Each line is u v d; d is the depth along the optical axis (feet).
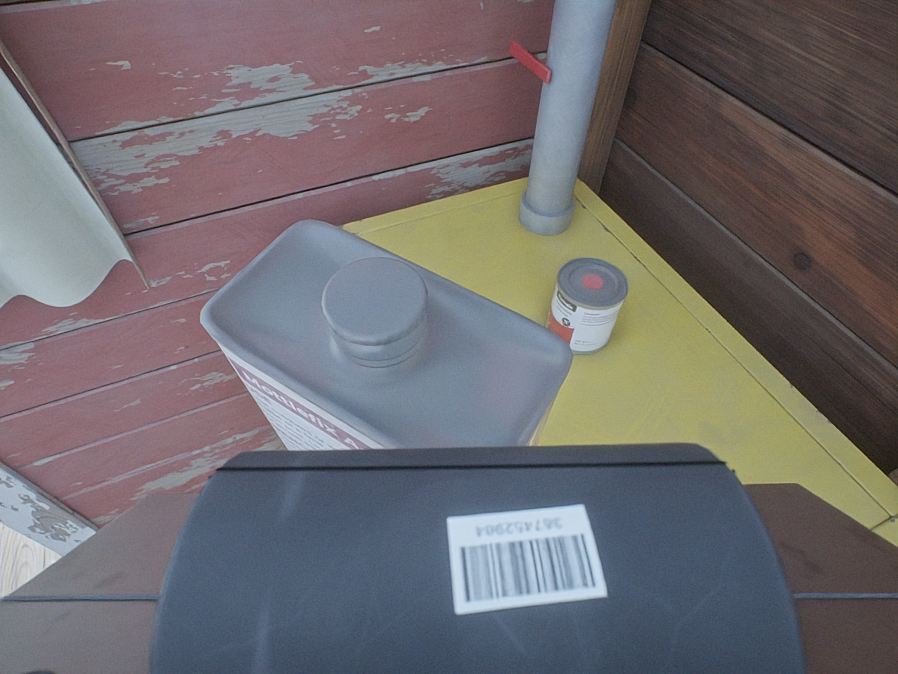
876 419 1.878
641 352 1.883
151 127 1.880
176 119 1.883
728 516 0.180
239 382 3.030
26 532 3.138
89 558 0.257
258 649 0.164
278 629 0.166
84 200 1.879
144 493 3.426
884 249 1.672
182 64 1.766
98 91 1.724
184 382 2.848
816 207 1.830
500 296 2.050
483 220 2.344
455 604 0.167
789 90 1.790
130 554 0.260
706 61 2.047
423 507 0.188
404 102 2.197
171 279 2.351
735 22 1.889
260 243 2.409
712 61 2.023
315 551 0.178
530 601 0.165
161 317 2.478
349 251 0.640
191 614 0.169
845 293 1.832
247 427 3.368
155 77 1.761
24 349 2.301
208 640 0.166
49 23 1.554
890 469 1.889
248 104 1.946
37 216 1.761
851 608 0.203
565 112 1.870
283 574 0.173
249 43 1.802
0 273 1.913
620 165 2.705
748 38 1.864
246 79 1.881
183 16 1.672
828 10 1.608
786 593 0.164
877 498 1.546
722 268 2.306
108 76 1.705
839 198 1.749
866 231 1.704
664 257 2.624
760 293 2.163
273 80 1.921
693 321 1.980
